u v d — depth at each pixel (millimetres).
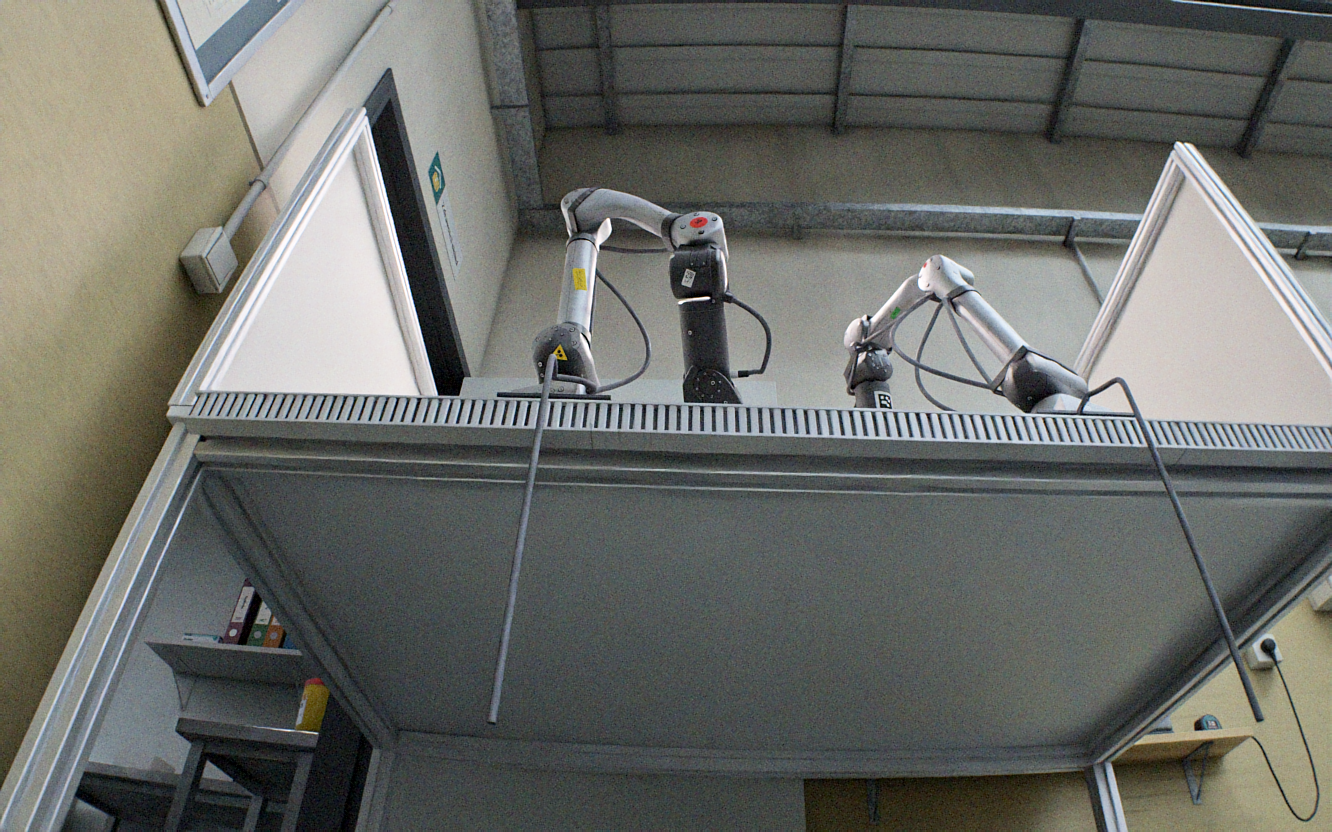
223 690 3276
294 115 1468
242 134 1287
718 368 1126
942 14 3517
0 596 786
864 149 3828
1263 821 1721
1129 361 1609
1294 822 1709
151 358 1071
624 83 3884
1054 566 1069
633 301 3119
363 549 1104
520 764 1621
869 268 3205
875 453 860
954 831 1793
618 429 853
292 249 1233
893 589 1122
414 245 2274
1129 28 3460
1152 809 1775
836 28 3614
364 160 1476
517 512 1018
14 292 809
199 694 3262
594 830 1713
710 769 1587
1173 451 837
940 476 861
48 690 685
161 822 2804
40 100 827
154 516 825
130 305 1021
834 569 1087
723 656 1294
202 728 1967
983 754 1589
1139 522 987
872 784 1882
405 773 1800
